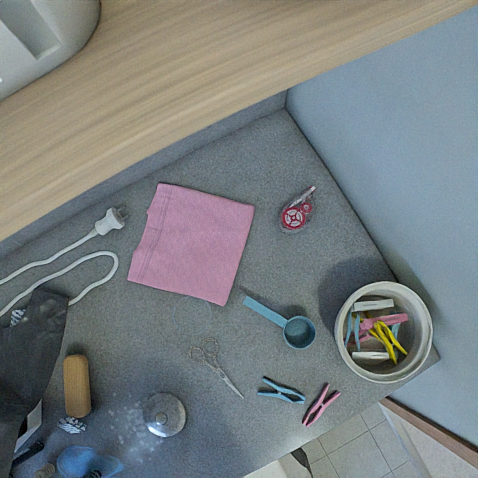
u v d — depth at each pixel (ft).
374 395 1.539
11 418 1.184
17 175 0.423
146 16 0.470
